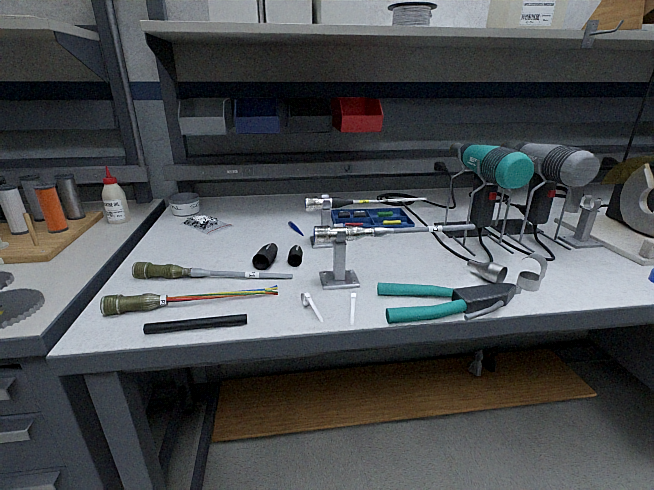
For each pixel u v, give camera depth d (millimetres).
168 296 637
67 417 645
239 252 800
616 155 1223
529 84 1177
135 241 914
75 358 504
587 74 1189
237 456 1314
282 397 1359
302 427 1242
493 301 593
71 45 800
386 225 894
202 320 547
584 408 1508
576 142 1284
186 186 1113
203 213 1035
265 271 721
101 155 1090
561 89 1198
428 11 894
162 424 1435
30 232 771
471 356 1563
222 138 1117
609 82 1210
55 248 781
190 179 1065
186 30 756
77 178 1021
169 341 527
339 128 928
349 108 1057
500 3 950
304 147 1162
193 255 786
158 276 685
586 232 825
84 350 509
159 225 949
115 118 1010
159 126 1079
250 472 1260
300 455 1317
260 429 1234
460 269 729
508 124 1223
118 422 601
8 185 821
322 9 814
